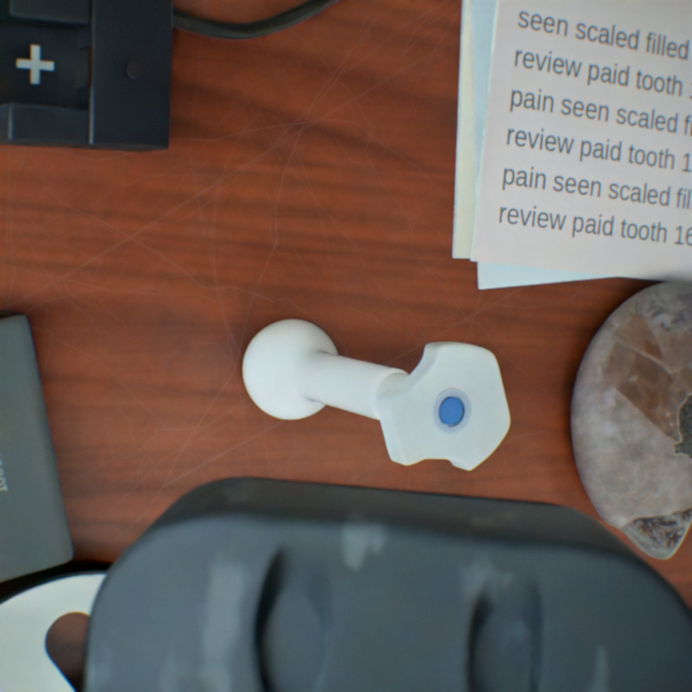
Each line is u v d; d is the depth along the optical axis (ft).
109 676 0.337
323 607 0.340
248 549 0.337
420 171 1.360
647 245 1.474
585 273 1.447
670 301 1.451
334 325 1.332
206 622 0.337
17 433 1.150
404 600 0.336
